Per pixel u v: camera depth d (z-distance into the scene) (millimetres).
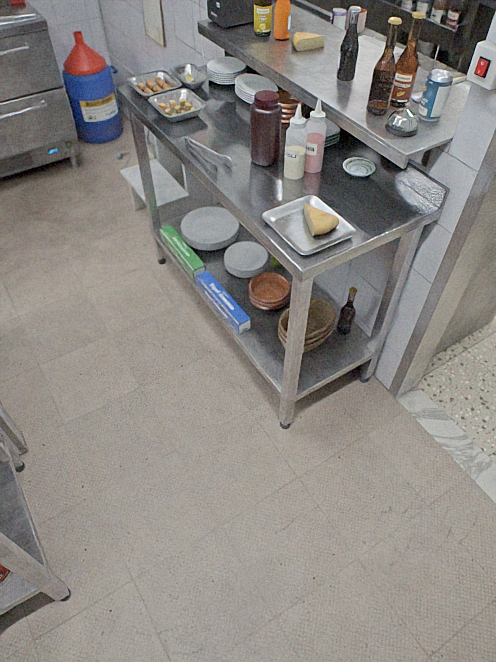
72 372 2062
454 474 1775
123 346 2151
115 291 2367
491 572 1561
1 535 1103
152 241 2604
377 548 1611
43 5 2861
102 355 2119
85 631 1455
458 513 1684
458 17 2606
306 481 1759
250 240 2273
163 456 1820
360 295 1897
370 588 1533
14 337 2182
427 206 1356
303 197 1347
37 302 2320
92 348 2144
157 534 1639
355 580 1548
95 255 2533
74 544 1616
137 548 1610
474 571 1564
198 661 1408
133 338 2180
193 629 1460
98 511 1687
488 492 1731
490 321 2233
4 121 2585
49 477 1765
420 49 3028
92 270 2461
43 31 2404
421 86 1433
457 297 1597
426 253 1495
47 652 1419
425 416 1929
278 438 1868
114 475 1771
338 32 1707
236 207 1355
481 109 1139
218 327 2222
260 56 1568
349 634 1452
